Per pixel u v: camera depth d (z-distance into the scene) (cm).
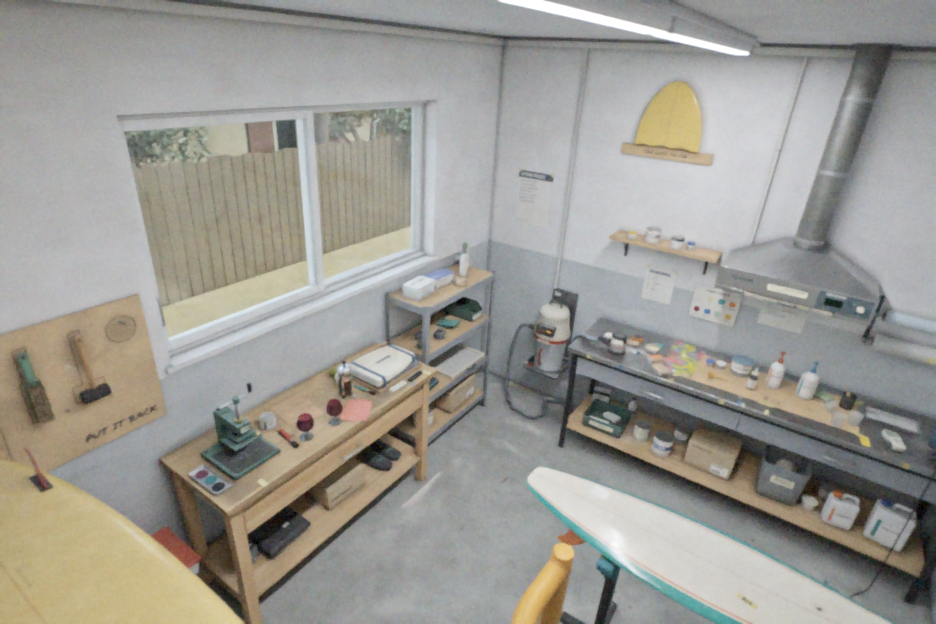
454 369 414.0
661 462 371.5
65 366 207.9
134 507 251.8
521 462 397.0
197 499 281.0
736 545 231.0
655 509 247.3
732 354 371.5
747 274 311.8
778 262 306.7
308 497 327.5
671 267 375.8
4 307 187.1
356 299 339.4
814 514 333.8
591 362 372.9
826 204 294.4
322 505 321.5
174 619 118.8
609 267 402.9
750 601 205.9
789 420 306.7
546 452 408.4
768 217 330.4
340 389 297.3
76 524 141.5
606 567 223.2
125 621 117.9
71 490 153.5
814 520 329.2
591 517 239.6
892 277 304.4
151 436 248.4
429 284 361.1
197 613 120.5
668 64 333.6
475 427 432.3
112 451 234.9
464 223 418.1
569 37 358.9
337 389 314.1
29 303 192.9
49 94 180.1
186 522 272.6
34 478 157.4
